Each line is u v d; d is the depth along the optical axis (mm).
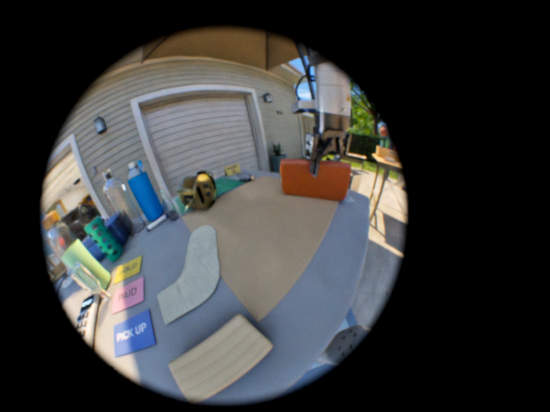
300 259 151
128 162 1325
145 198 377
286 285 127
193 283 164
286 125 2658
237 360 54
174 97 1320
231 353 60
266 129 2368
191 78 1184
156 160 1684
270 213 269
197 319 118
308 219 213
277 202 301
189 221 341
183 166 2024
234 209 329
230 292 144
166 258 231
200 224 311
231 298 136
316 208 231
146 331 99
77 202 3827
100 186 1164
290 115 2604
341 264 112
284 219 237
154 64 756
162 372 53
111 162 1160
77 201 3838
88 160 910
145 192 371
